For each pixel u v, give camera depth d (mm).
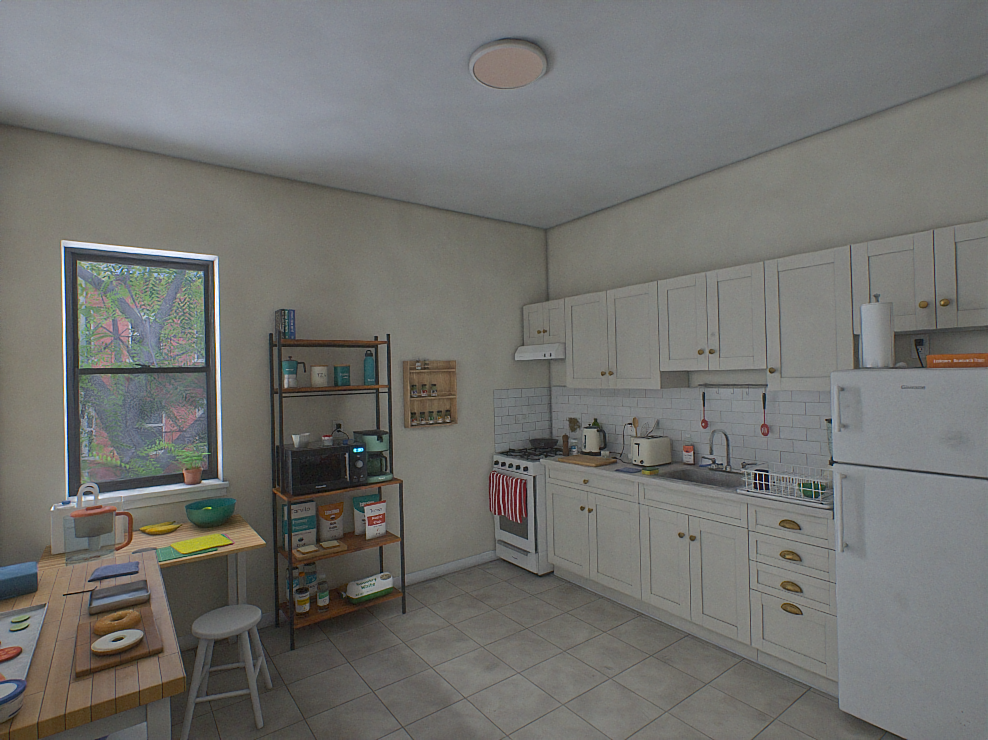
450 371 4098
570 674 2666
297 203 3434
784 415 3082
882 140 2674
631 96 2476
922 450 2024
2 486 2550
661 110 2617
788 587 2506
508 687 2568
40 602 1579
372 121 2659
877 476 2146
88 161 2778
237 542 2595
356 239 3673
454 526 4110
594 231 4291
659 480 3067
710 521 2860
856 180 2771
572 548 3745
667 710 2365
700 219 3515
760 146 3072
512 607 3445
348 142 2891
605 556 3492
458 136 2852
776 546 2581
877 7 1890
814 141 2935
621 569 3382
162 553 2443
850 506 2227
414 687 2586
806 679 2529
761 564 2635
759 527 2641
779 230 3098
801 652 2492
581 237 4411
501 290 4441
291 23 1904
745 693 2471
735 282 2990
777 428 3116
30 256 2630
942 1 1864
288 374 3186
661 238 3767
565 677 2640
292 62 2141
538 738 2204
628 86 2387
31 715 1039
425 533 3954
